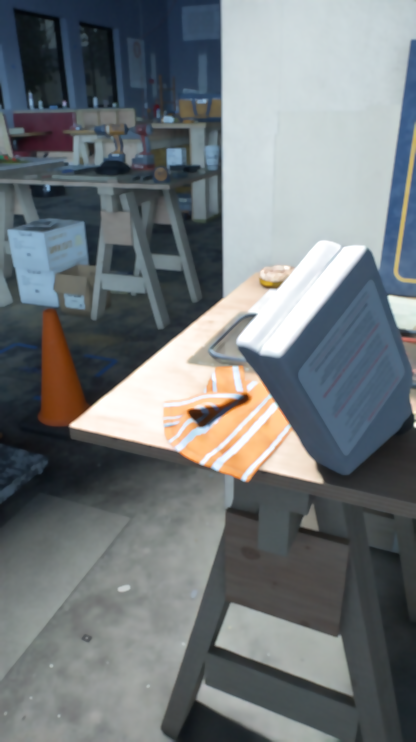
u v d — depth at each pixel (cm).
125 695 116.3
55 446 202.2
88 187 850.4
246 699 93.6
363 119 109.6
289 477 58.8
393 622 131.4
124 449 66.5
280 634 129.0
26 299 349.6
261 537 68.0
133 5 1170.7
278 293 49.4
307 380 47.2
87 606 137.2
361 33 103.7
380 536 124.6
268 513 65.9
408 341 87.9
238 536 76.8
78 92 1049.5
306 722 89.7
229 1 110.0
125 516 166.6
